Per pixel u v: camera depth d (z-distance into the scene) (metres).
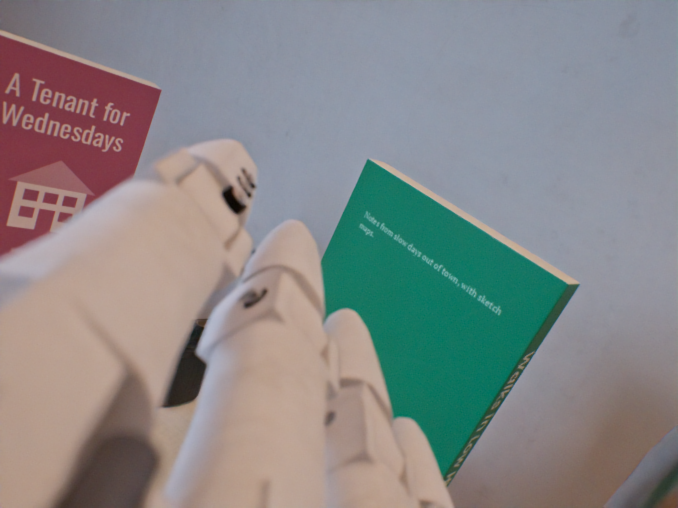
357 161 0.567
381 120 0.548
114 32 0.704
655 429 0.468
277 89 0.601
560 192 0.479
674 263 0.446
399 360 0.306
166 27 0.663
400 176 0.316
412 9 0.519
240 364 0.053
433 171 0.530
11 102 0.397
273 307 0.060
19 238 0.449
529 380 0.513
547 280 0.251
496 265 0.269
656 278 0.453
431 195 0.302
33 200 0.440
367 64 0.548
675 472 0.259
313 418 0.052
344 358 0.086
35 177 0.432
